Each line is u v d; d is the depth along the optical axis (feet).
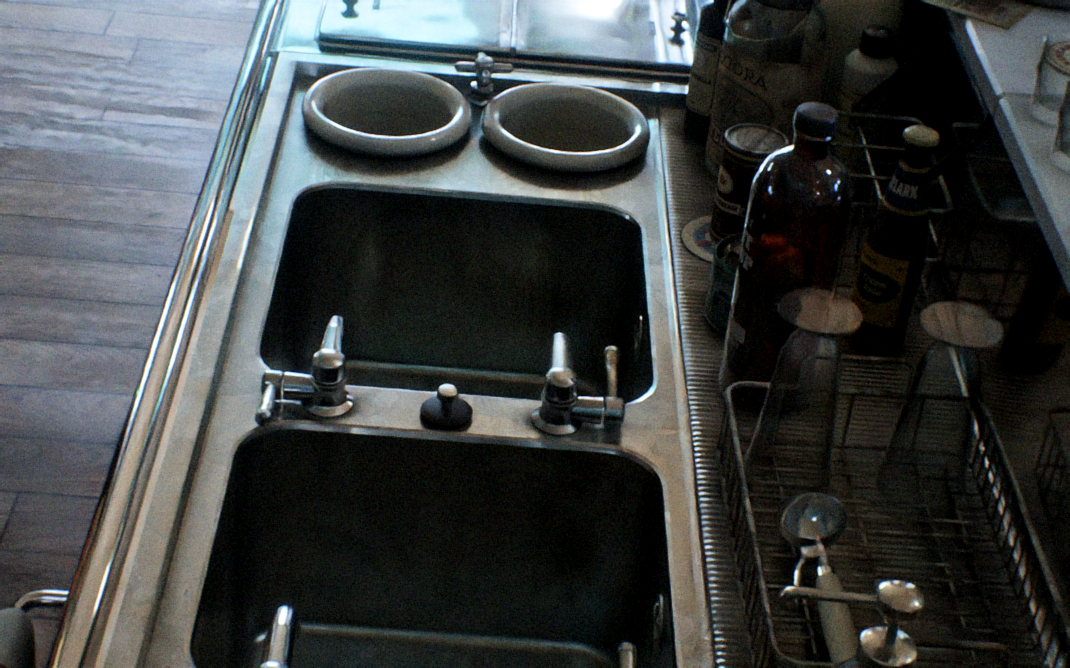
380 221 6.879
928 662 4.917
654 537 5.481
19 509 9.153
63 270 10.992
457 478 5.656
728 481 5.503
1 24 13.693
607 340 7.075
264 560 5.775
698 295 6.361
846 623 4.801
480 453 5.607
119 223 11.494
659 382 5.906
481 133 7.223
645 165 7.123
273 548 5.774
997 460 5.680
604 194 6.903
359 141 6.933
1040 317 5.382
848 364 6.086
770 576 5.153
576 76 7.575
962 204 6.323
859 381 6.001
